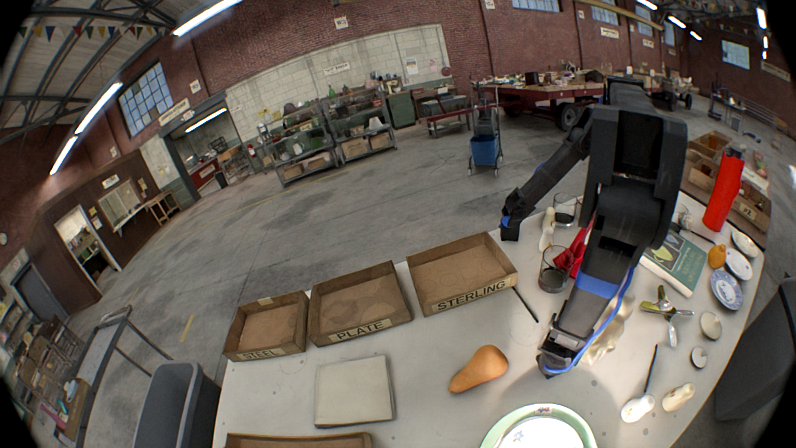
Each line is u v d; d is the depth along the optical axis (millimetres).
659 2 4080
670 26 5147
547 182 554
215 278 2231
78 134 3299
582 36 5584
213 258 2639
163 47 3614
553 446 220
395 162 3751
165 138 4943
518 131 3814
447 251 683
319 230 2531
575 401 282
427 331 510
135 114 4305
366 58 5334
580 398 282
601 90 2768
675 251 388
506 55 5814
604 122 137
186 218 4911
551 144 3045
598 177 155
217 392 522
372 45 5181
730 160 247
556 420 246
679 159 96
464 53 5736
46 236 1421
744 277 185
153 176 5259
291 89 5332
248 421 369
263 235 2790
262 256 2374
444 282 614
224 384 455
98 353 442
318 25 4694
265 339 570
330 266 1974
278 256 2297
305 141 5454
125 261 3686
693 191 538
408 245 1965
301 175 4222
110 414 688
